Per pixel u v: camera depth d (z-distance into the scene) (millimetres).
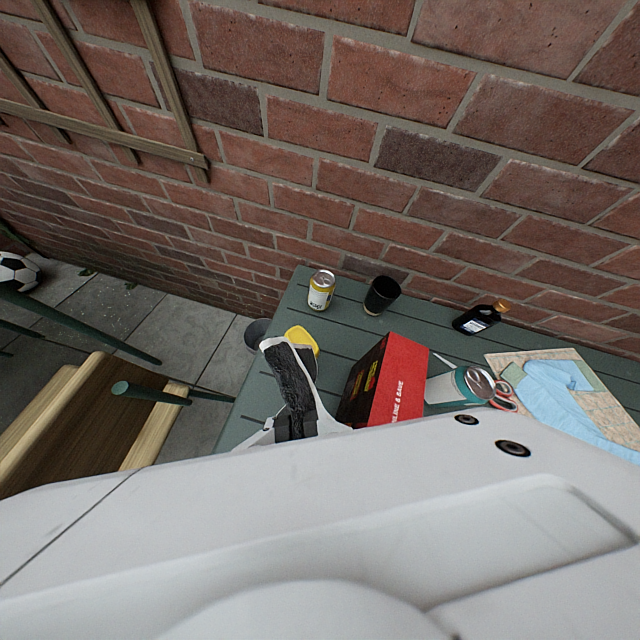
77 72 366
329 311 538
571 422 441
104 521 50
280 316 508
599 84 249
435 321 570
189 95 363
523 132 297
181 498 55
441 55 262
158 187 554
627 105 257
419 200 410
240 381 956
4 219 932
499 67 258
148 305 1103
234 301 1033
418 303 599
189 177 504
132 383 274
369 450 66
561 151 304
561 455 55
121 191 599
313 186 444
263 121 369
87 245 938
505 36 238
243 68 317
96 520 51
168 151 437
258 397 399
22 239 1028
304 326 502
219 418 863
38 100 433
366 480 54
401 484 52
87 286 1113
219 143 420
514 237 423
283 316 509
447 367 495
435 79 277
